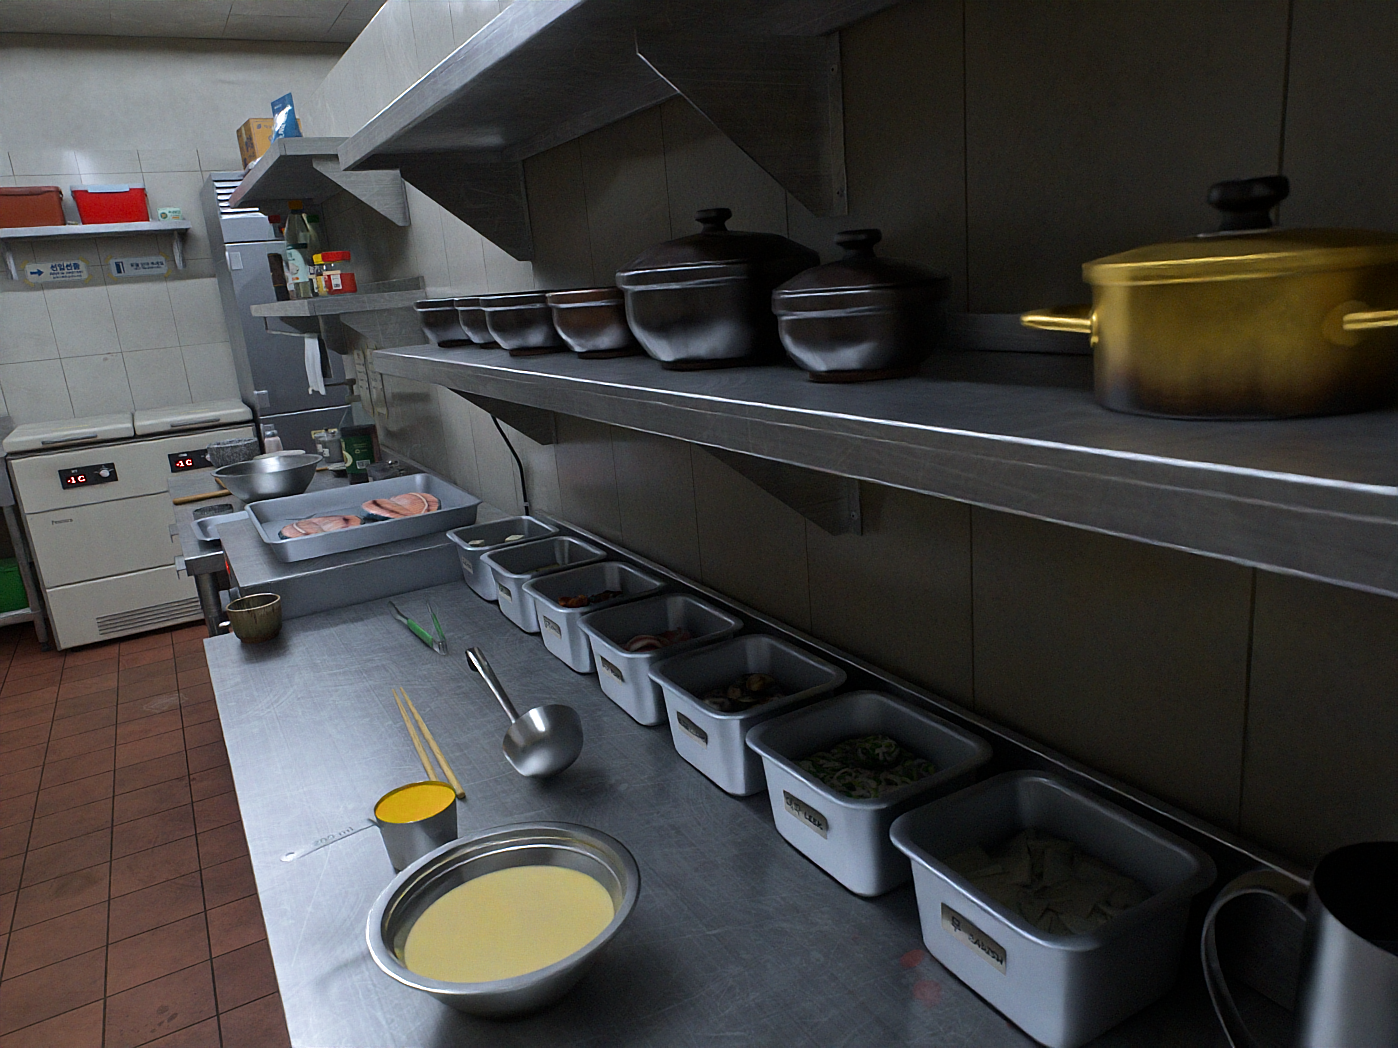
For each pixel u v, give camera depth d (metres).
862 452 0.526
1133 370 0.449
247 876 2.423
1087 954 0.596
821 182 0.911
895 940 0.743
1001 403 0.525
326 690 1.316
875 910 0.779
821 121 0.899
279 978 0.763
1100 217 0.680
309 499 2.072
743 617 1.186
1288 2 0.550
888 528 0.950
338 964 0.772
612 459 1.504
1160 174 0.635
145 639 4.270
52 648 4.262
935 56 0.781
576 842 0.800
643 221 1.264
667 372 0.839
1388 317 0.390
